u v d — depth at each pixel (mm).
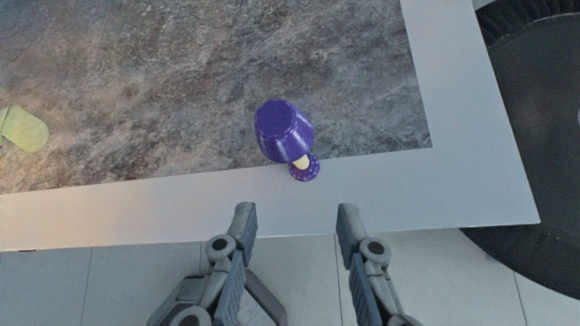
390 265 890
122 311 1065
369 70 323
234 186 326
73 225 366
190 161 348
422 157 285
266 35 372
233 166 332
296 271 953
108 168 376
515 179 260
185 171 346
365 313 100
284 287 949
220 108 359
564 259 609
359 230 133
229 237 130
